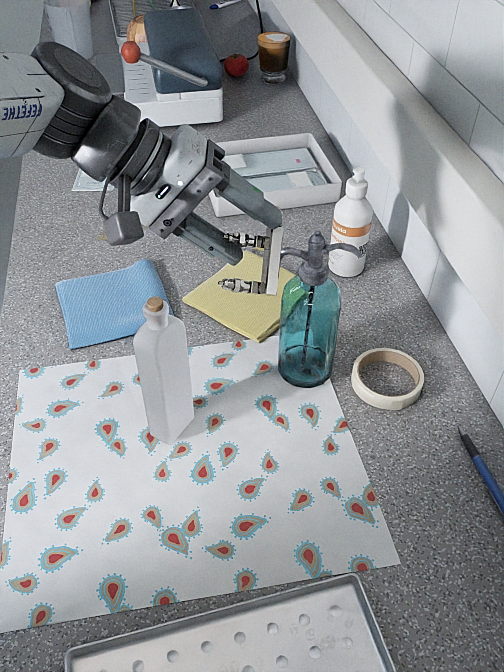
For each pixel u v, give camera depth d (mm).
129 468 707
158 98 1247
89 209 1085
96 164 551
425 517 665
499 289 634
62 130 524
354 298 919
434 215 757
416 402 778
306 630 579
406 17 858
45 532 651
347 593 604
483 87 693
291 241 1019
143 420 756
